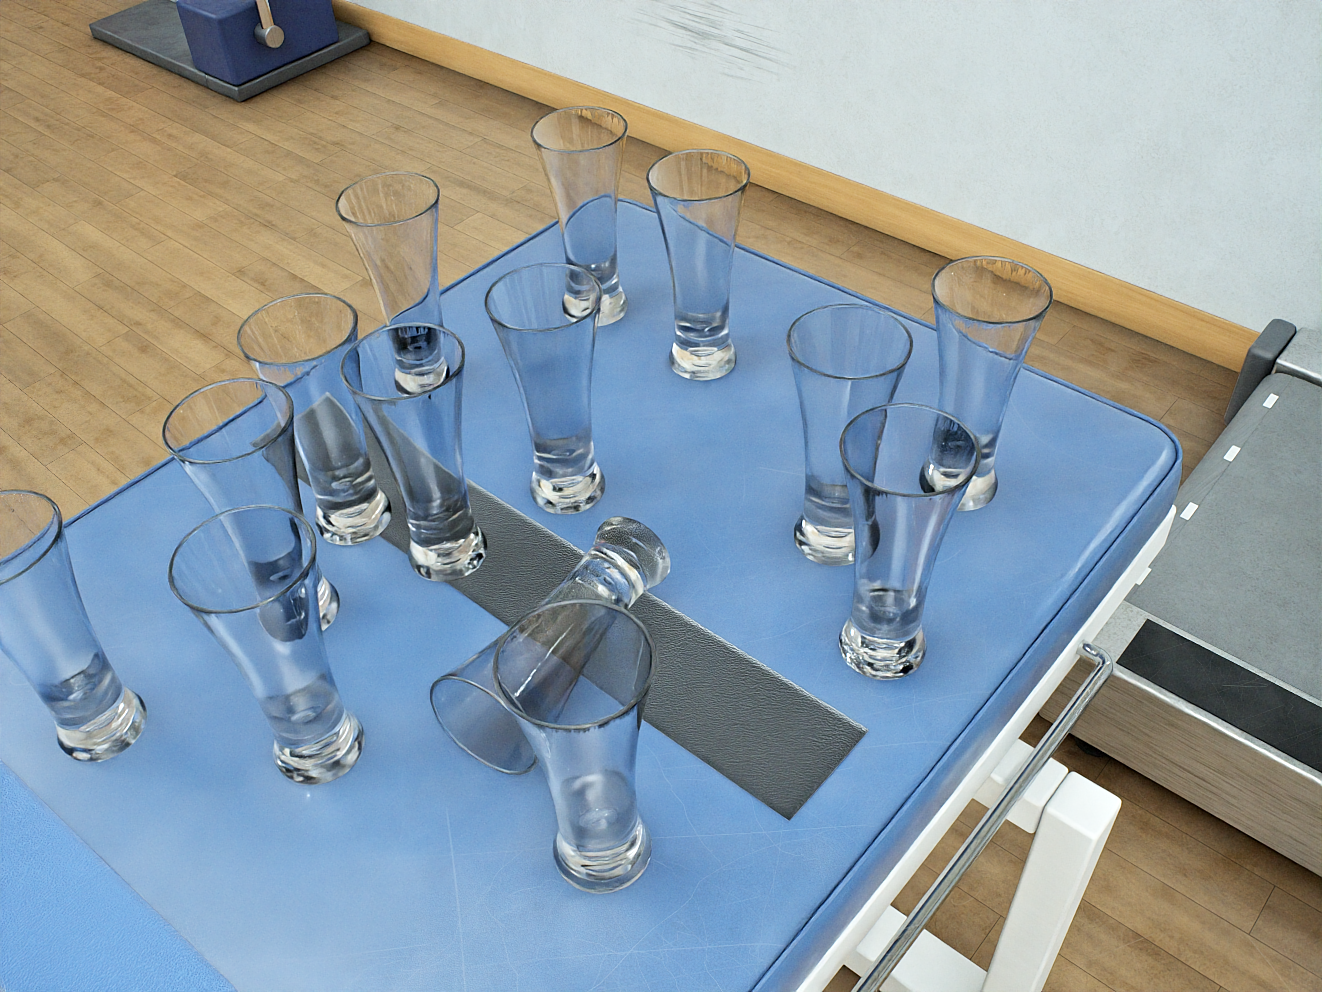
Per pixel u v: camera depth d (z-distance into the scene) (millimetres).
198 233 2290
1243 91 1624
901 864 734
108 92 2771
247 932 648
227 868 677
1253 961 1193
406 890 664
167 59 2812
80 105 2729
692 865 668
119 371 1984
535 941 639
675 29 2251
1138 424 918
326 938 645
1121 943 1214
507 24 2556
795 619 793
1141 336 1938
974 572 816
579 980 623
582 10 2384
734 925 642
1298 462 1467
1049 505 859
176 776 723
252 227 2296
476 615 806
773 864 666
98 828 698
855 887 670
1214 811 1251
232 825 697
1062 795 810
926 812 717
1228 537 1382
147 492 907
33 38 3036
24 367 2005
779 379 974
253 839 690
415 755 728
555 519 869
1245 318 1809
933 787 712
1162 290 1878
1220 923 1224
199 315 2091
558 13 2434
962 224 2058
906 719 732
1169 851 1286
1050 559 821
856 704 742
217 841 690
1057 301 2015
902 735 724
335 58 2831
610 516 869
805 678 758
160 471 925
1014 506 859
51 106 2734
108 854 686
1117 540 836
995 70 1860
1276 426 1516
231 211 2344
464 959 633
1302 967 1185
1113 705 1266
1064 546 830
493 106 2617
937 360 983
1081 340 1936
